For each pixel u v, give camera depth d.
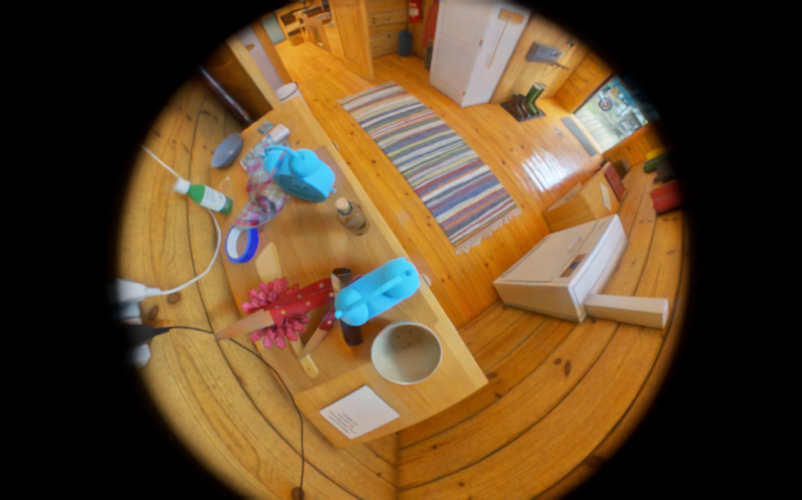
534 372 0.420
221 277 0.272
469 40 0.611
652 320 0.171
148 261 0.107
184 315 0.151
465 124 1.259
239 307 0.272
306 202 0.291
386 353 0.240
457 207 1.163
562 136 1.303
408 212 1.161
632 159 0.913
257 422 0.163
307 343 0.249
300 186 0.238
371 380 0.264
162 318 0.108
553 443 0.179
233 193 0.297
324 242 0.284
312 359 0.264
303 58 1.450
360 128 1.237
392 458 0.347
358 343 0.265
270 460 0.124
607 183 0.747
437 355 0.211
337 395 0.259
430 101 1.287
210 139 0.330
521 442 0.234
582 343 0.361
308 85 1.333
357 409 0.251
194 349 0.142
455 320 1.096
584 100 1.047
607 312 0.333
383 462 0.308
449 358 0.270
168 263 0.148
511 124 1.281
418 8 0.670
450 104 1.288
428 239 1.145
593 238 0.524
